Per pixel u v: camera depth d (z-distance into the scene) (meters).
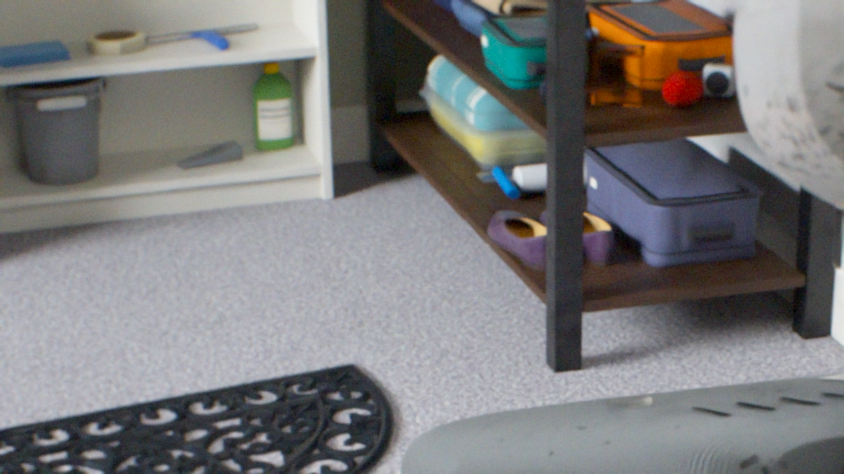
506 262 3.132
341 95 3.884
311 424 2.775
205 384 2.909
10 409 2.812
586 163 3.304
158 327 3.111
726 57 3.089
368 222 3.598
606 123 2.890
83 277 3.313
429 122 3.816
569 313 2.937
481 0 3.303
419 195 3.749
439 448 0.247
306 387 2.891
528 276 3.039
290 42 3.612
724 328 3.159
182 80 3.727
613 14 3.182
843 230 3.070
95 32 3.572
